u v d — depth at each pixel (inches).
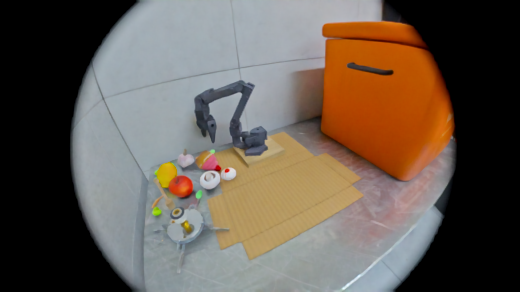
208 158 20.71
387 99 16.43
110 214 13.02
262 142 23.73
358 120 20.83
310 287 10.86
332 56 20.93
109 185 14.46
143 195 21.75
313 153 23.82
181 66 19.92
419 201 15.49
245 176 20.79
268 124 30.11
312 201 17.03
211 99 19.31
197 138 25.55
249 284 11.35
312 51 26.72
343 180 19.04
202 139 25.99
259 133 22.72
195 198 18.52
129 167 20.21
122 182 17.24
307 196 17.61
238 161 23.39
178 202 18.15
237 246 13.85
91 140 13.34
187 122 23.70
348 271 11.42
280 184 19.29
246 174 21.08
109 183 14.57
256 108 27.48
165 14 16.38
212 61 21.24
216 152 25.62
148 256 13.13
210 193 19.01
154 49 17.70
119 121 19.53
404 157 16.64
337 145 25.01
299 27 23.78
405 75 13.89
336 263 12.03
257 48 22.86
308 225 14.90
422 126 14.01
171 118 22.44
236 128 21.54
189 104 22.63
